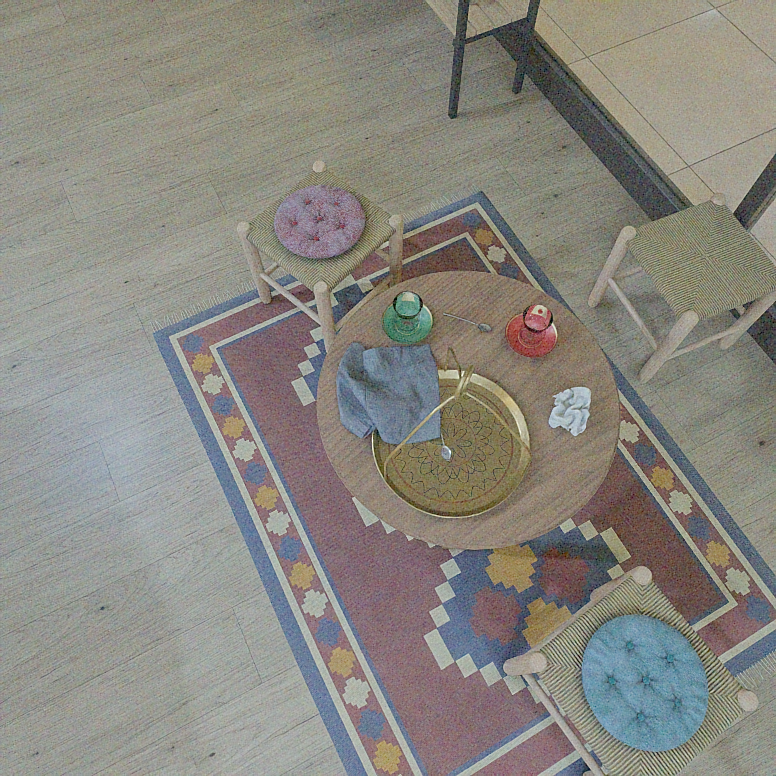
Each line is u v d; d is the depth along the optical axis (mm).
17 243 2079
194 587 1630
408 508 1252
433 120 2301
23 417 1825
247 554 1664
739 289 1602
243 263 2044
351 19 2527
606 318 1957
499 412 1332
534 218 2117
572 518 1698
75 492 1734
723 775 1456
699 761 1468
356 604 1609
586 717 1203
